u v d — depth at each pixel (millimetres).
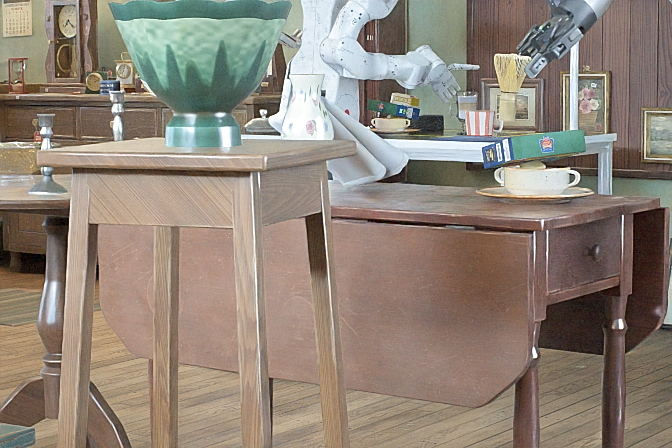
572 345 2743
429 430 4008
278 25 1856
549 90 5753
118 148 1846
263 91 6336
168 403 2092
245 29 1811
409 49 6131
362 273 2410
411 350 2368
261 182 1782
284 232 2495
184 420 4136
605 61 5606
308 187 1919
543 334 2776
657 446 3824
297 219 2477
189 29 1792
